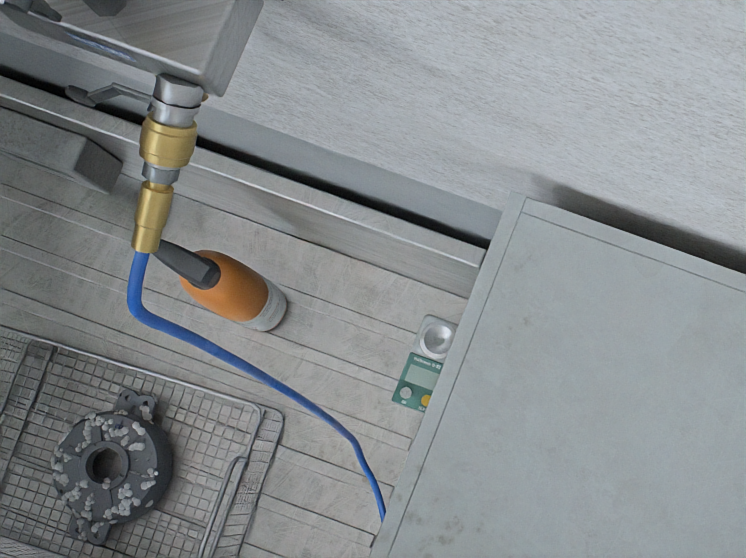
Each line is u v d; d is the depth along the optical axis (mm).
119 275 1655
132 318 1645
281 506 1599
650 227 1033
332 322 1647
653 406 950
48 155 1440
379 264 1639
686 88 678
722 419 949
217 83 747
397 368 1638
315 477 1611
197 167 1371
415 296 1655
